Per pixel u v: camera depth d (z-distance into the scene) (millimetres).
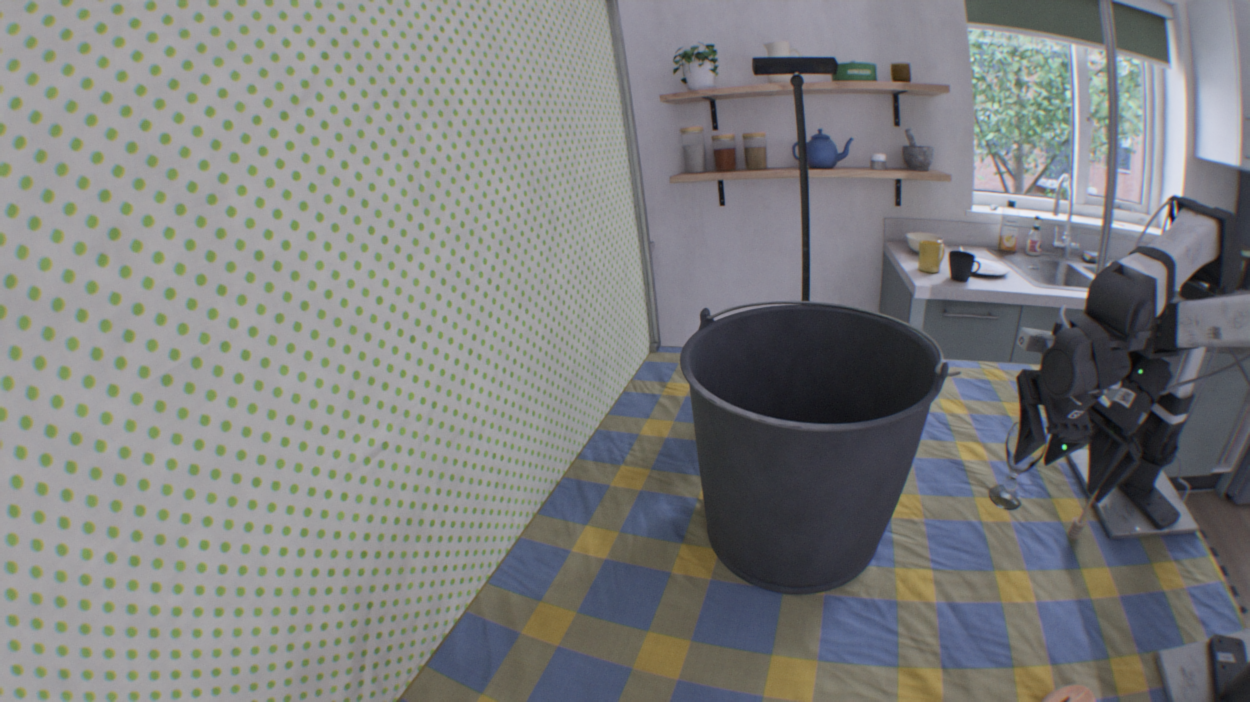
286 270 315
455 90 472
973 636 360
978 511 515
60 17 101
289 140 299
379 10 350
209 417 258
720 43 1597
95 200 165
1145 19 725
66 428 157
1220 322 209
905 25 1273
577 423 812
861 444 364
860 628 421
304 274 332
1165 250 260
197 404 249
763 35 1518
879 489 397
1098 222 1237
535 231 656
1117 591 308
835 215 1744
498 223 575
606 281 897
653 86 1784
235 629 256
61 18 102
